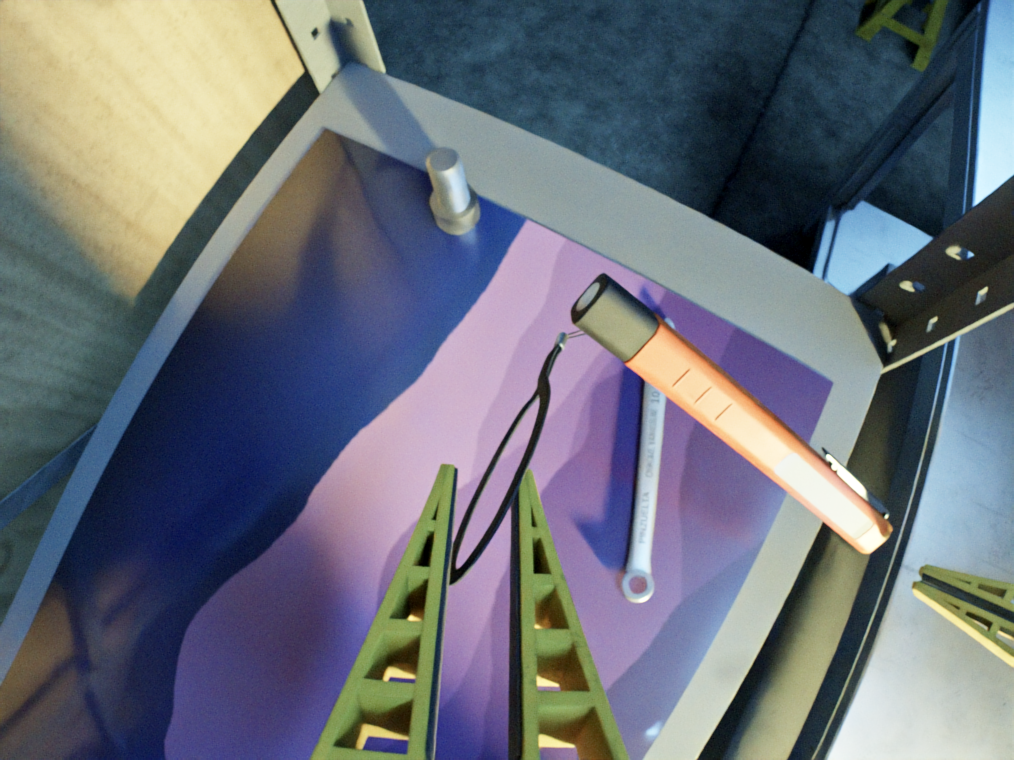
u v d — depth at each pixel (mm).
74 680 327
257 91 403
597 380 360
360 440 358
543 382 189
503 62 1117
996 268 255
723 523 337
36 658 330
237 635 333
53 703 323
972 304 268
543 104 1088
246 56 371
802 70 1094
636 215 385
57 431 373
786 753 591
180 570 343
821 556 644
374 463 355
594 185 392
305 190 400
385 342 372
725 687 316
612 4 1148
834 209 866
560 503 345
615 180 392
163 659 330
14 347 306
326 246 389
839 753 318
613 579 333
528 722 105
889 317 360
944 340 288
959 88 481
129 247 367
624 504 343
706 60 1103
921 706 320
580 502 344
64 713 321
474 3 1162
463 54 1127
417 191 395
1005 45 442
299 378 369
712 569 332
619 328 198
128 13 266
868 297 356
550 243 382
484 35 1137
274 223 396
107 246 347
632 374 360
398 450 356
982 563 340
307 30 368
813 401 351
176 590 340
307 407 364
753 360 359
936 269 291
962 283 286
